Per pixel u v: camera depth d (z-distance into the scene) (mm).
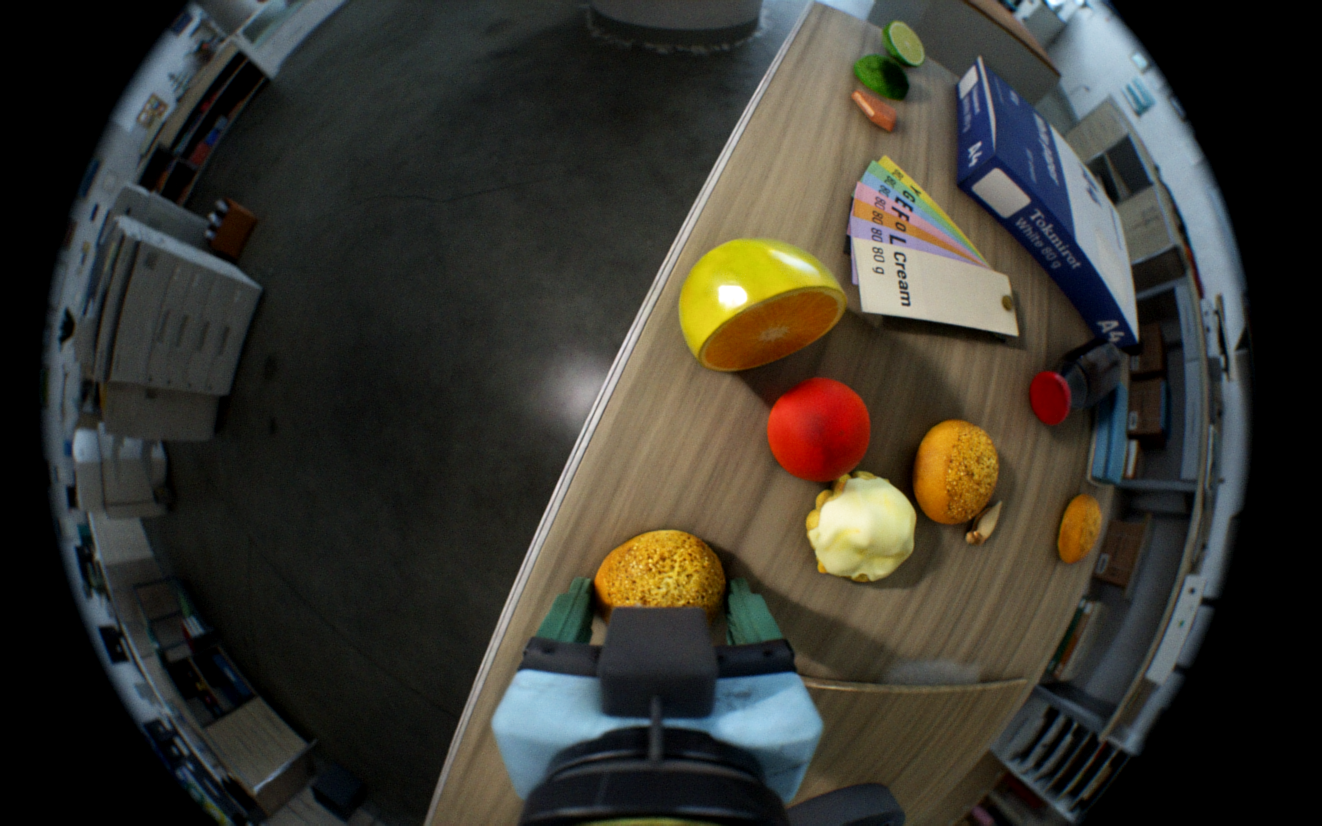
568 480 217
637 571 179
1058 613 192
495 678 204
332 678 1041
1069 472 205
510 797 192
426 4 1380
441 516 1102
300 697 1021
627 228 1165
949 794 748
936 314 205
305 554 1093
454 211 1187
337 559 1091
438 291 1162
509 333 1144
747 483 213
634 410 218
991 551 204
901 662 199
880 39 246
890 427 214
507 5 1321
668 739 66
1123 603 573
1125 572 562
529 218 1176
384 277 1174
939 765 171
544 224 1172
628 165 1186
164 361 652
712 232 226
